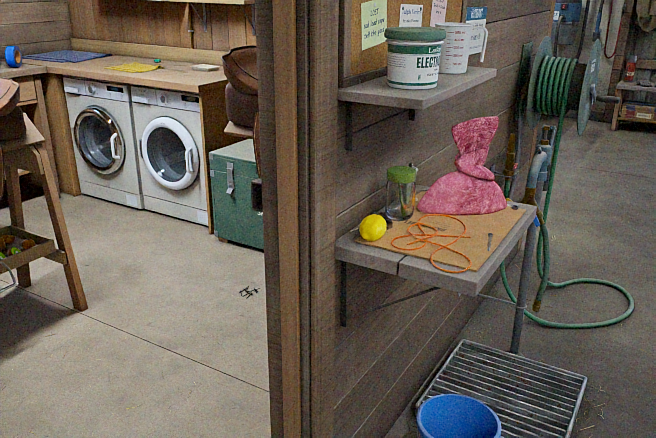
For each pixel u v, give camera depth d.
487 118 1.506
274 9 1.161
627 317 2.785
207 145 3.439
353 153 1.432
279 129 1.248
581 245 3.522
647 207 4.105
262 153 1.309
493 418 1.863
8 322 2.711
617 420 2.140
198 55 4.037
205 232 3.663
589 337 2.629
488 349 2.469
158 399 2.230
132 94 3.678
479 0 1.987
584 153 5.333
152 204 3.921
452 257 1.340
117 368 2.402
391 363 1.960
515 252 3.361
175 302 2.885
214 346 2.548
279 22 1.165
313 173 1.266
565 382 2.270
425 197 1.582
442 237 1.441
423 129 1.790
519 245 3.413
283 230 1.332
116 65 3.937
